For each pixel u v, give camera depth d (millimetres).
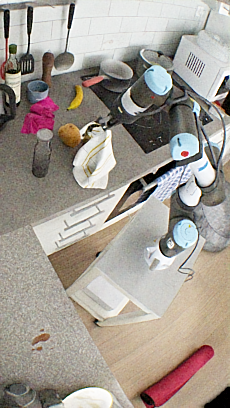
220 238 1440
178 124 461
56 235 1212
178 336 1214
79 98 1111
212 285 1419
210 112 1180
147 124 1078
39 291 674
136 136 1032
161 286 758
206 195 527
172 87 503
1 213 818
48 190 874
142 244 861
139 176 942
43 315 631
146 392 885
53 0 920
